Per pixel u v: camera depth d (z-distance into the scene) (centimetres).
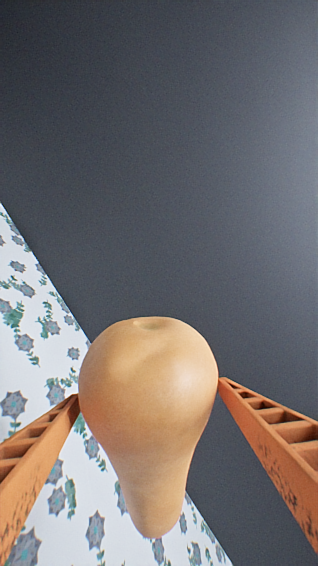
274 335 29.9
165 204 30.3
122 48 28.6
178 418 8.0
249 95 26.7
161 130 29.1
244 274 29.6
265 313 29.8
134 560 22.8
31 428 7.7
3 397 20.6
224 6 26.0
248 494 33.8
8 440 7.0
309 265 28.0
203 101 27.7
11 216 34.9
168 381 8.1
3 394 20.7
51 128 31.8
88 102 30.3
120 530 23.3
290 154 26.8
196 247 30.3
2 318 24.7
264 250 28.7
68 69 30.2
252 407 8.3
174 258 31.0
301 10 24.7
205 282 30.7
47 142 32.2
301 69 25.4
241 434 32.7
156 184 30.1
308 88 25.5
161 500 10.0
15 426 20.1
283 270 28.6
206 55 27.0
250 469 33.2
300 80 25.6
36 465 6.4
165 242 31.0
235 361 31.4
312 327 28.9
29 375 23.9
